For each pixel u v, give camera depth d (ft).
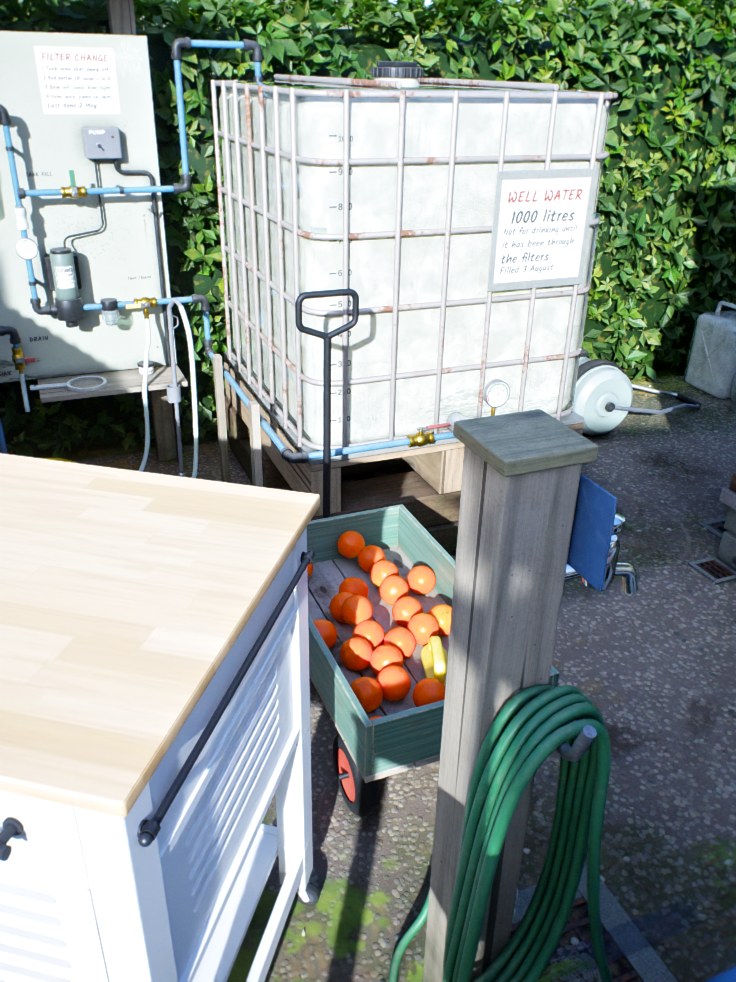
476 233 7.898
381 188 7.348
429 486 9.189
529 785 3.753
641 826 6.075
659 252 14.022
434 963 4.462
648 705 7.237
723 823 6.114
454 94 7.156
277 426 9.181
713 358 14.037
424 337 8.173
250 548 3.727
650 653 7.885
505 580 3.125
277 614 3.765
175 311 11.231
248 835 3.994
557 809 3.862
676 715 7.131
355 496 8.940
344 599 6.729
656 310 14.597
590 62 11.674
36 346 10.133
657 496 10.806
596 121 7.793
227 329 10.724
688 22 13.365
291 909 5.422
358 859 5.774
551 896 4.018
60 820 2.661
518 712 3.291
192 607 3.315
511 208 7.806
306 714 4.732
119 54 9.133
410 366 8.256
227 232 10.200
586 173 7.954
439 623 6.582
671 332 14.698
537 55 11.993
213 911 3.633
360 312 7.722
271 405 9.251
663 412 12.521
